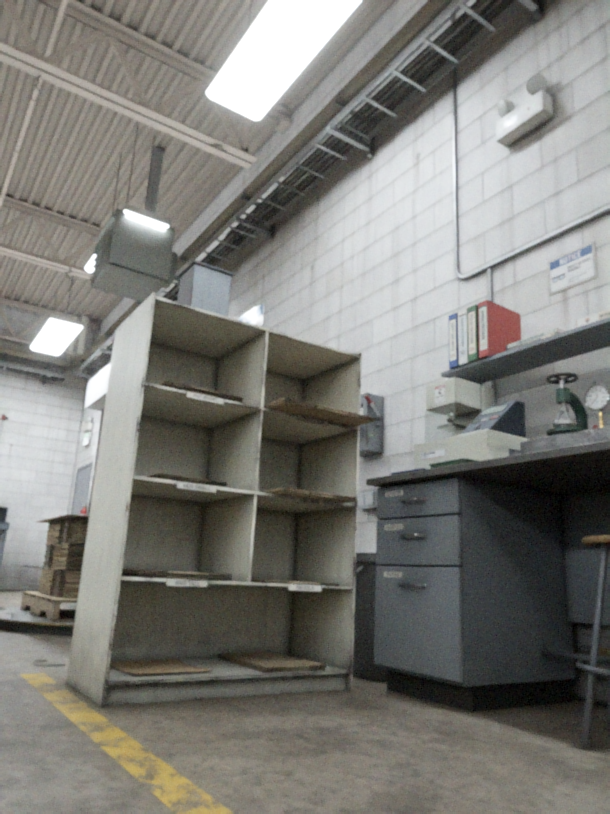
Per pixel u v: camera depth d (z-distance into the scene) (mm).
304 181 5293
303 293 5308
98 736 1701
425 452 2939
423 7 3943
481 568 2433
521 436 2783
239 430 2744
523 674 2451
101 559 2357
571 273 3055
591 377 2864
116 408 2574
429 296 3924
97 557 2406
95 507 2564
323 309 4982
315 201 5432
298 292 5386
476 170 3774
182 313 2566
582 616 2614
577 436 2052
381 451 4018
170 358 2957
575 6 3355
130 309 8695
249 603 2944
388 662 2590
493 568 2471
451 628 2342
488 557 2467
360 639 2959
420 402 3812
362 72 4451
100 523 2458
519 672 2441
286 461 3209
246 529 2521
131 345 2559
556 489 2701
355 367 2987
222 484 2491
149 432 2830
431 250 3990
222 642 2833
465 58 4060
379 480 2778
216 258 6675
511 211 3471
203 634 2791
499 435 2684
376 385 4214
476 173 3769
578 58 3272
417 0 4663
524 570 2571
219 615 2850
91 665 2220
